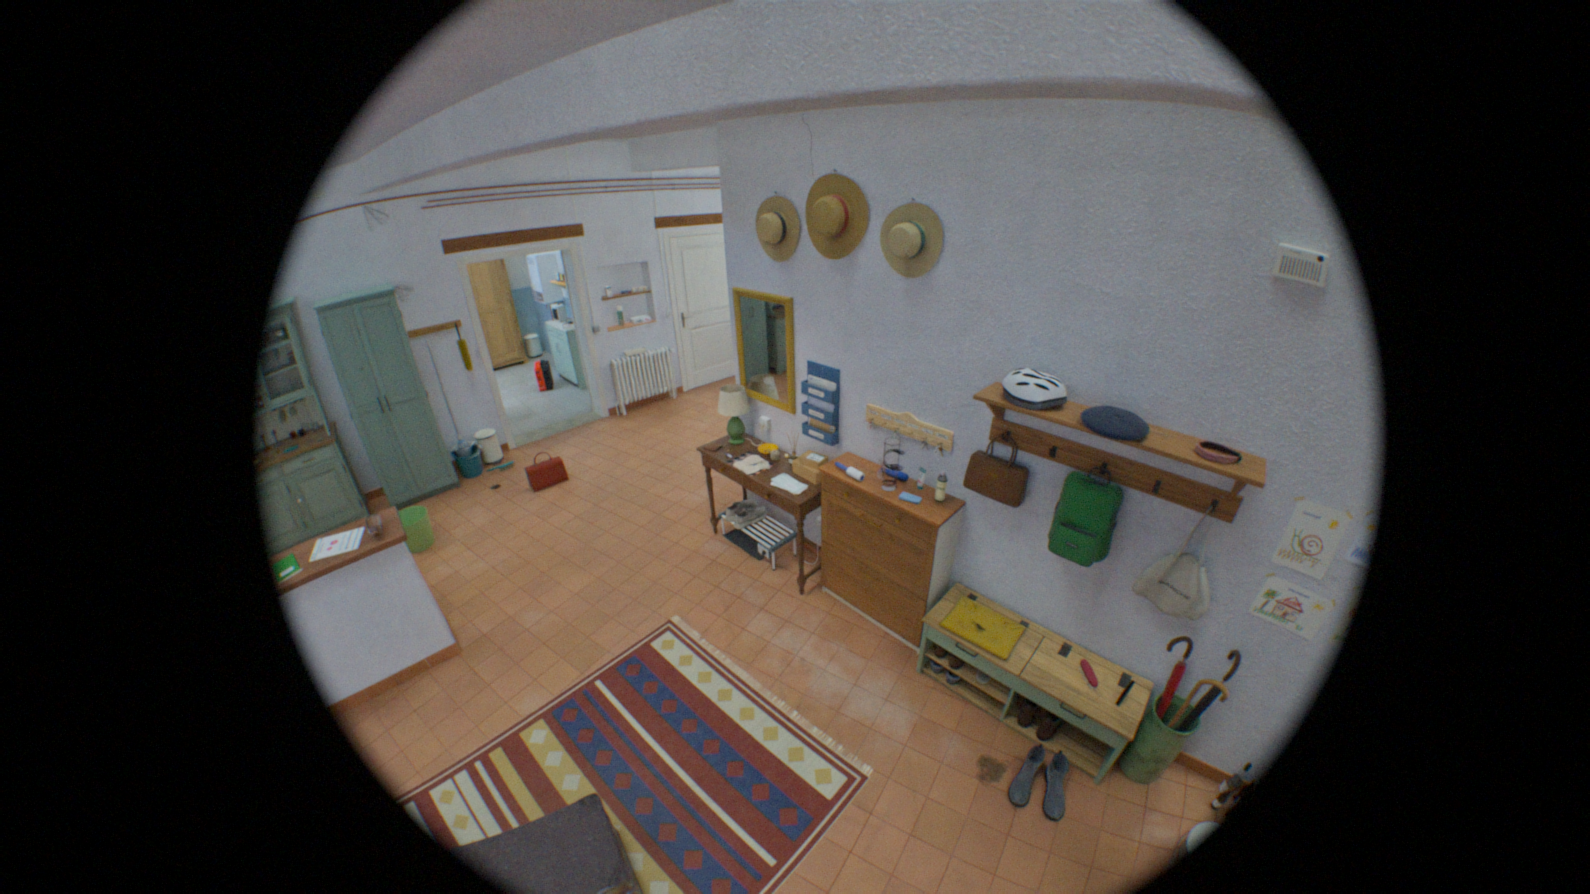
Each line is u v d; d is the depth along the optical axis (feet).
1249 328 4.971
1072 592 7.724
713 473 15.780
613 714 8.325
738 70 4.429
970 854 6.301
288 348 11.147
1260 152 4.261
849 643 9.865
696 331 21.603
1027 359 6.967
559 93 5.801
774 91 4.337
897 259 7.817
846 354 9.319
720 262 21.357
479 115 6.920
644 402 20.797
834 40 3.862
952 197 6.867
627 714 8.342
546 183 15.114
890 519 8.732
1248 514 5.567
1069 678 7.320
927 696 8.752
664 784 7.247
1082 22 2.921
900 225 7.245
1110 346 6.128
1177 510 6.188
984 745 7.849
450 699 8.303
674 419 19.459
